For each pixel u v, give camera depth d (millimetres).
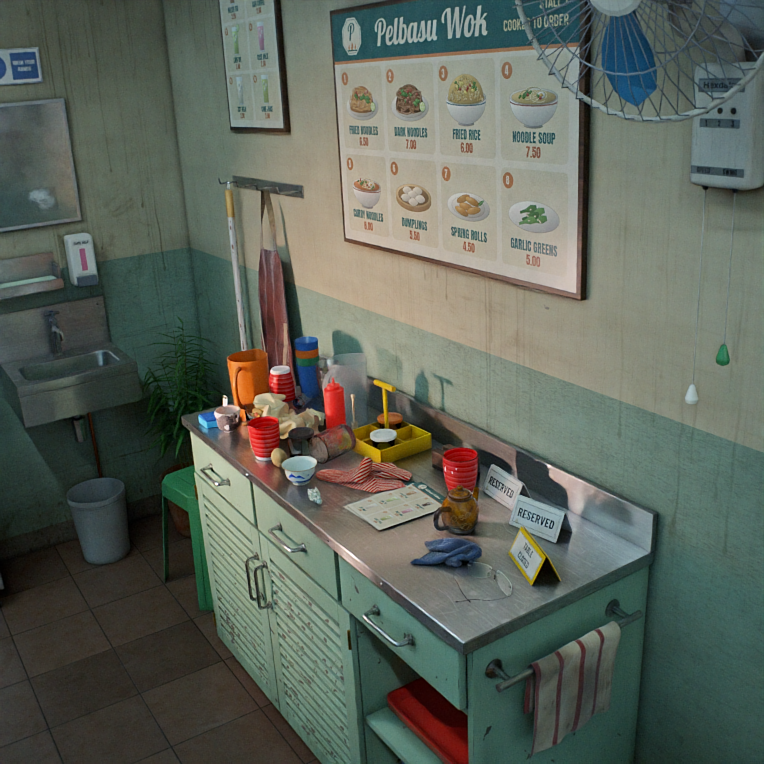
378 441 2262
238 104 2978
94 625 3178
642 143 1587
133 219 3588
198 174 3485
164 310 3767
